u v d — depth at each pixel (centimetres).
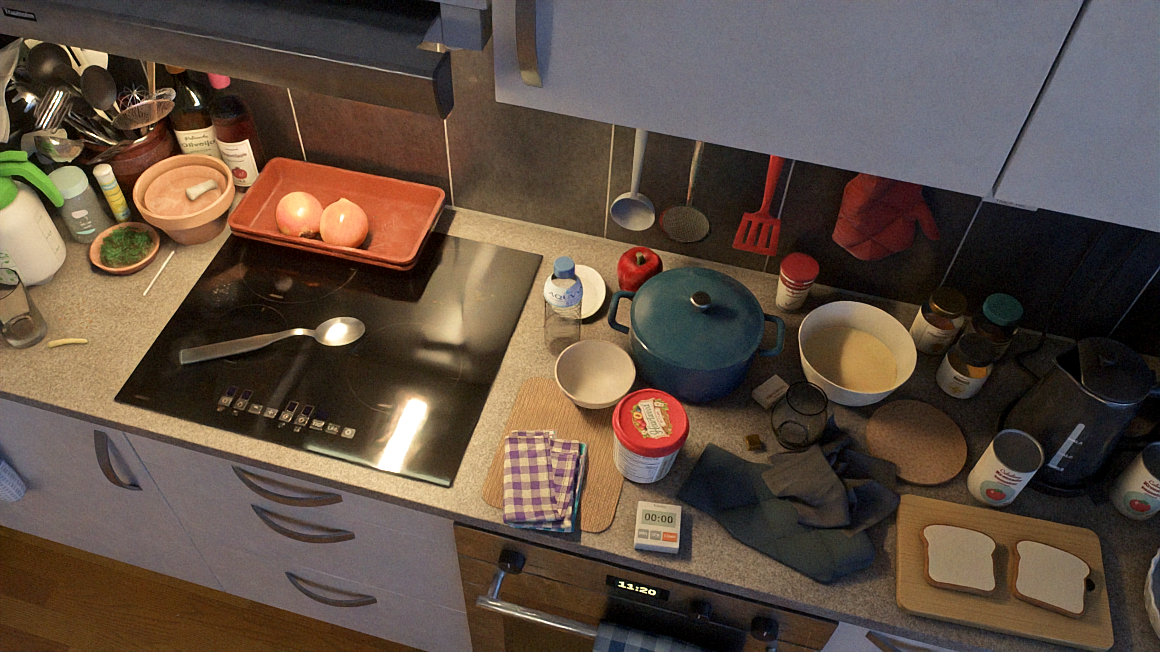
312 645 216.8
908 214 148.4
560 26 104.5
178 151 189.3
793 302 163.4
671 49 103.0
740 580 134.1
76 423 158.9
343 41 101.9
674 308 150.6
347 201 166.3
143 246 170.3
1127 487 139.6
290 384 152.9
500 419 150.4
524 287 167.7
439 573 165.6
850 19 94.7
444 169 173.6
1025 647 128.7
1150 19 86.5
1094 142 97.6
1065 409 134.7
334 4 110.1
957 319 159.6
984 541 135.8
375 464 143.8
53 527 206.1
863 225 150.3
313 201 167.0
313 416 149.1
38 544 230.5
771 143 108.9
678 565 135.3
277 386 152.5
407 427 148.3
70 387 152.0
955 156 103.5
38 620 218.3
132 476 170.2
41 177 154.7
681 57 103.4
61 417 158.7
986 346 150.1
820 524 138.2
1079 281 153.8
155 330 160.0
